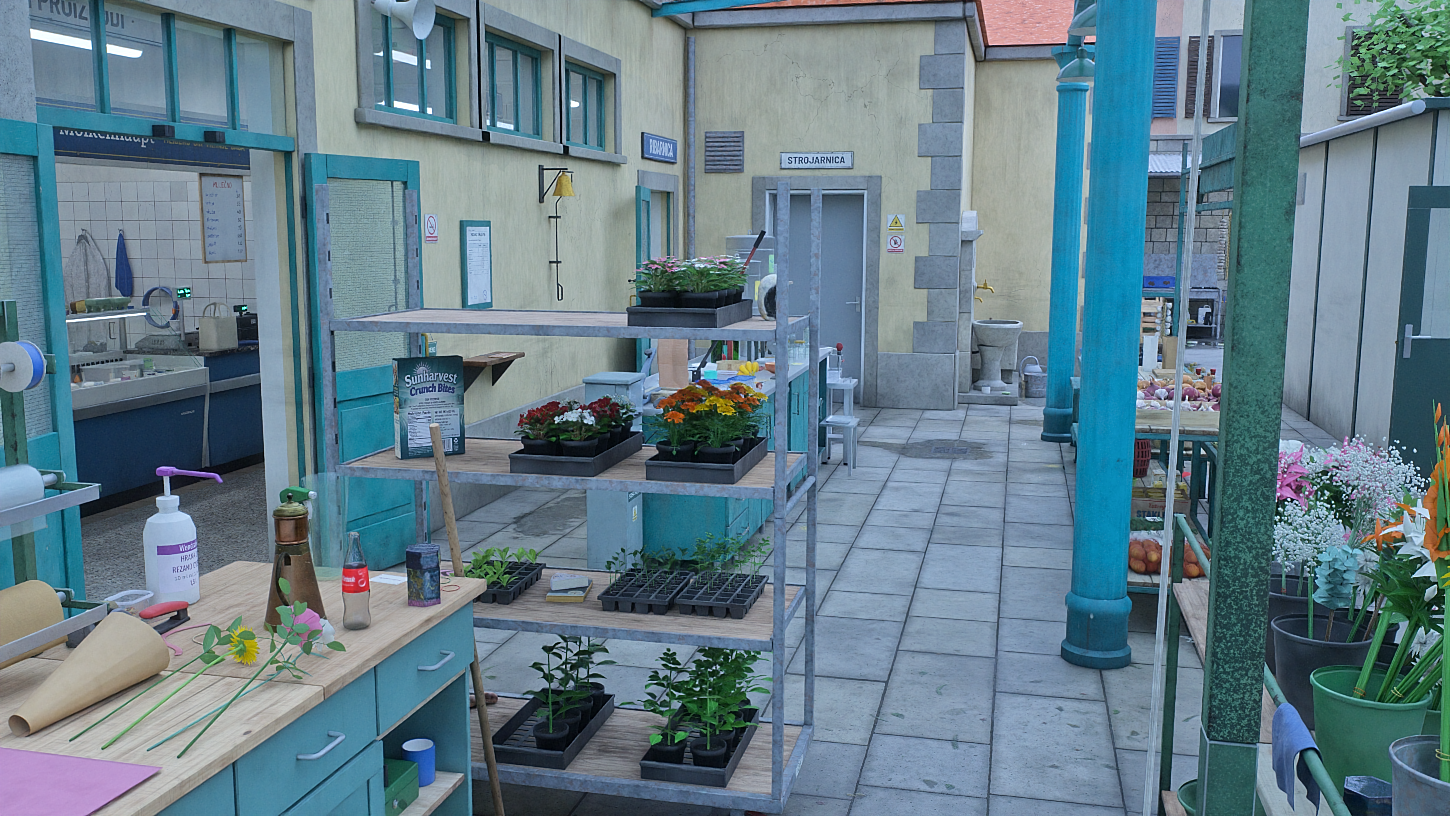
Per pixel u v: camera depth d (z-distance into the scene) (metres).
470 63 7.528
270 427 6.024
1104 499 4.965
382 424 6.354
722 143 12.293
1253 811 1.019
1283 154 0.946
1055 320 10.271
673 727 3.883
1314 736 2.542
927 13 11.607
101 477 7.658
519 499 8.125
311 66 5.860
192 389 8.369
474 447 3.926
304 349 5.923
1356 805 2.003
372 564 6.343
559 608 3.658
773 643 3.355
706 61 12.252
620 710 4.058
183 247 9.792
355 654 2.538
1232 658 1.006
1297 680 2.568
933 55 11.731
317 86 5.938
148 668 2.342
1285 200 0.950
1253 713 1.008
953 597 6.004
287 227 5.842
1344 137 10.664
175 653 2.534
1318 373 11.270
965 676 4.948
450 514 3.035
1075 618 5.086
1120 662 5.042
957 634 5.458
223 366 8.756
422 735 3.144
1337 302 10.693
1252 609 0.997
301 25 5.767
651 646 5.289
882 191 12.025
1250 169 0.953
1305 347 11.815
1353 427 9.998
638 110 10.879
